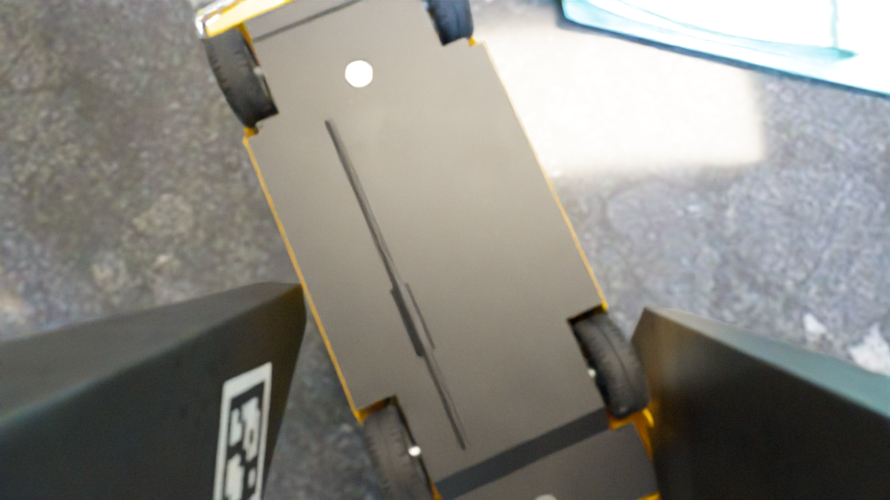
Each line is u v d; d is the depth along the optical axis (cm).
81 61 14.7
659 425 9.8
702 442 8.2
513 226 10.0
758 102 14.6
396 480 9.1
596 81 14.7
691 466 8.5
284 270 14.1
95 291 14.0
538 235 10.0
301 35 10.4
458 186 10.1
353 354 9.7
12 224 14.2
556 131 14.5
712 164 14.4
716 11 14.4
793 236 14.2
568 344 9.7
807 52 14.4
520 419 9.6
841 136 14.5
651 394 10.3
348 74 10.3
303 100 10.3
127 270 14.1
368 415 10.0
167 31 14.8
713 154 14.5
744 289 14.1
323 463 13.5
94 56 14.7
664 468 9.5
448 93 10.3
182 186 14.3
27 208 14.2
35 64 14.7
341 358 9.7
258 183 14.3
